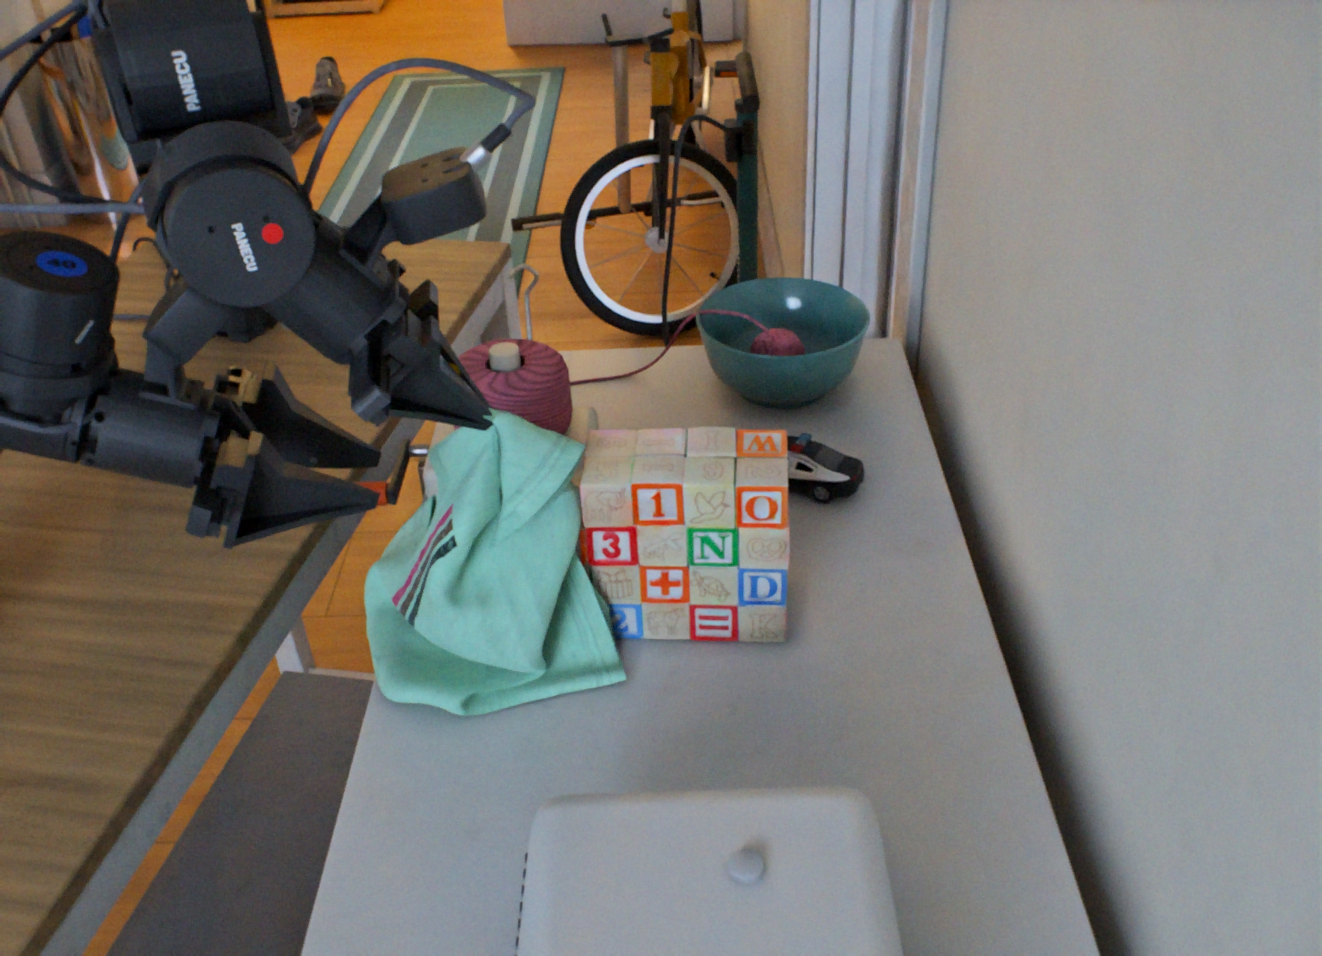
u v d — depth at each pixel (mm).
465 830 675
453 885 646
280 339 1123
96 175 3299
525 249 3115
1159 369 548
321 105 4032
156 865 1615
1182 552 530
